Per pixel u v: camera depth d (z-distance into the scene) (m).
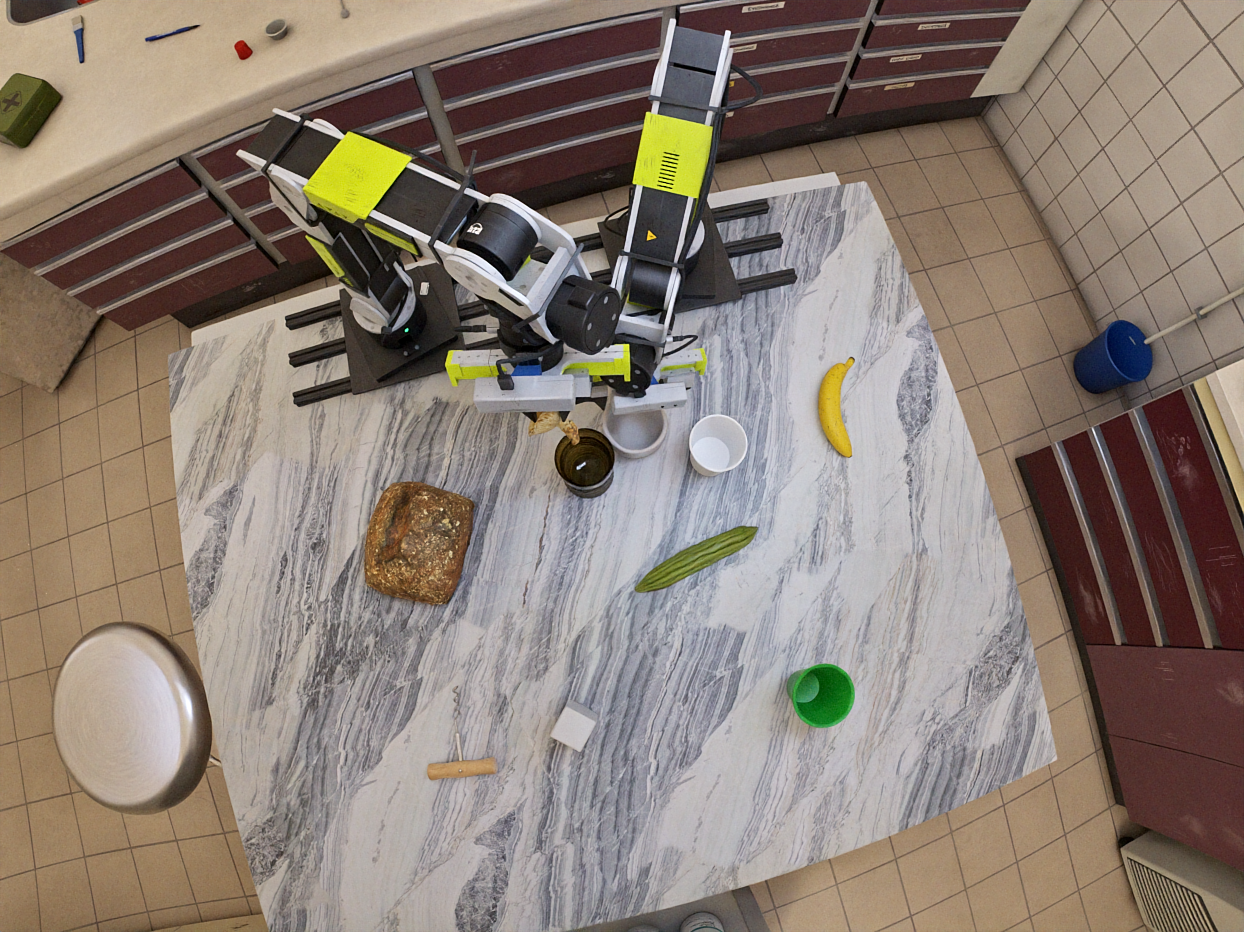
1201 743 1.203
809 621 0.920
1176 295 1.579
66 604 1.752
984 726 0.879
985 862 1.586
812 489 0.964
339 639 0.912
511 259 0.514
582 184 1.993
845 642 0.912
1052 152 1.891
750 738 0.882
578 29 1.283
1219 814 1.183
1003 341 1.955
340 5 1.165
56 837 1.578
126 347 1.954
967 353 1.944
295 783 0.861
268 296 1.980
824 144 2.118
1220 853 1.202
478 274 0.503
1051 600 1.765
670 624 0.920
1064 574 1.737
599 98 1.546
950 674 0.899
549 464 0.972
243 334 1.022
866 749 0.876
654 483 0.966
